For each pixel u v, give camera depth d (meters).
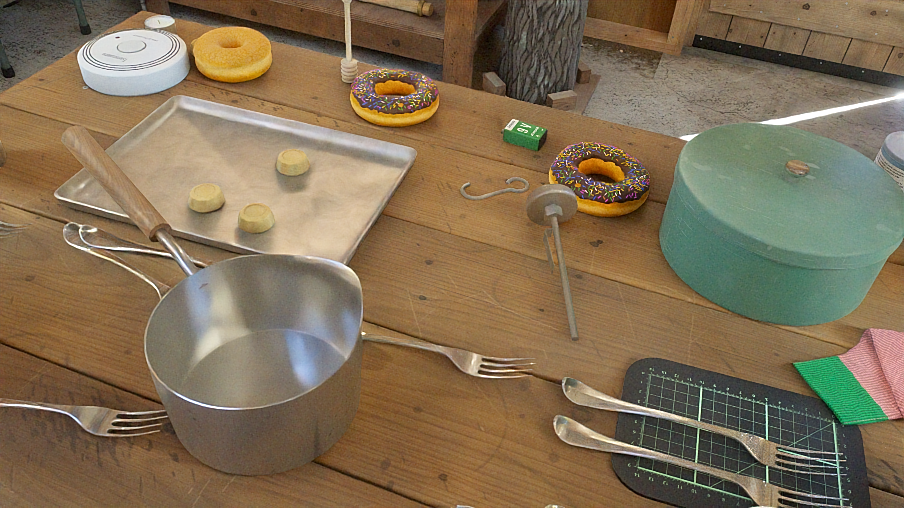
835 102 2.510
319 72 0.951
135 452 0.531
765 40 2.665
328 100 0.902
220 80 0.909
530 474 0.534
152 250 0.674
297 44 2.616
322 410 0.493
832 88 2.582
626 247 0.727
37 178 0.758
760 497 0.521
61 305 0.631
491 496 0.520
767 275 0.628
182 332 0.558
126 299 0.640
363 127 0.861
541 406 0.579
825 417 0.582
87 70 0.870
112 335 0.610
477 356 0.610
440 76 2.501
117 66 0.869
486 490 0.523
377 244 0.711
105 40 0.912
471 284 0.677
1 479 0.510
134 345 0.603
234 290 0.578
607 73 2.579
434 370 0.600
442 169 0.808
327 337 0.606
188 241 0.700
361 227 0.722
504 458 0.543
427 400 0.578
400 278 0.678
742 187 0.659
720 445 0.557
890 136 0.753
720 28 2.691
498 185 0.791
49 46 2.508
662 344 0.634
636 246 0.729
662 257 0.719
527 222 0.748
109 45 0.904
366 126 0.867
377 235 0.720
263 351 0.597
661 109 2.415
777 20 2.588
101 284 0.652
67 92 0.883
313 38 2.657
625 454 0.547
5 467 0.517
